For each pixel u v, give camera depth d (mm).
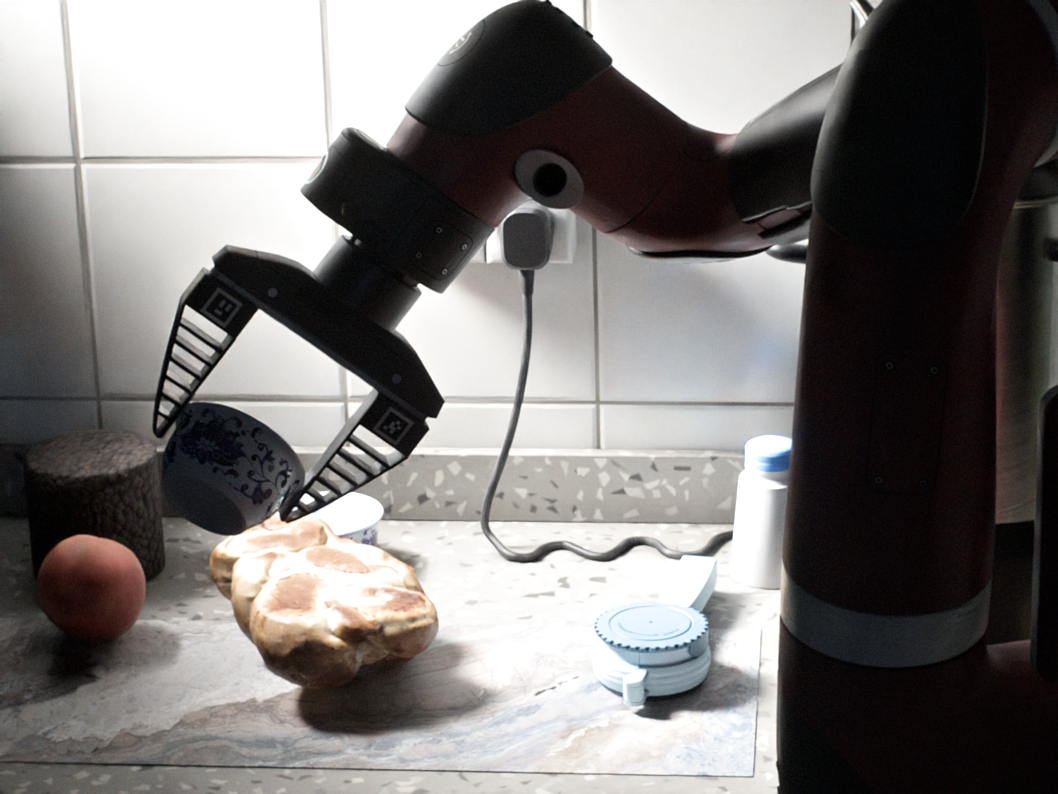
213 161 2349
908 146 1398
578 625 2236
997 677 1571
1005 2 1405
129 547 2304
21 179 2369
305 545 2213
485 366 2390
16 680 2169
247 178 2352
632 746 2048
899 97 1397
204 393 2420
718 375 2375
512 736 2066
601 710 2100
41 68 2335
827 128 1441
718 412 2386
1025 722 1565
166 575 2341
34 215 2378
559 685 2139
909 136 1397
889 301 1428
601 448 2406
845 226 1430
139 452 2314
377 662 2152
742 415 2385
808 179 1693
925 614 1500
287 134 2336
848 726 1532
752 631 2215
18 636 2239
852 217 1426
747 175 1737
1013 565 2053
